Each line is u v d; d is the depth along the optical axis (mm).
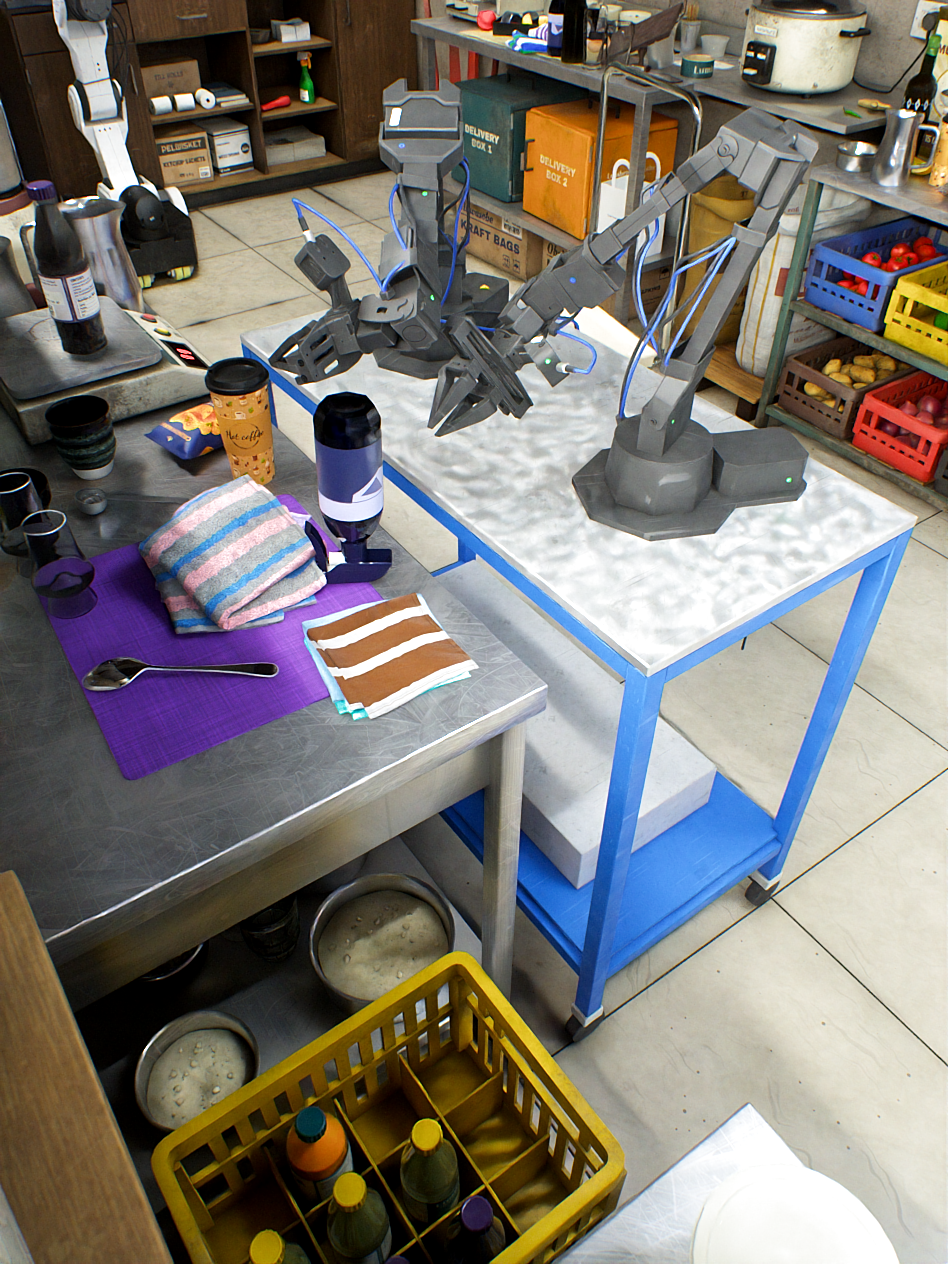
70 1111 469
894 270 2724
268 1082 1038
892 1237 1394
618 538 1173
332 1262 1129
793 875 1852
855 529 1189
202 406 1390
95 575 1171
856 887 1833
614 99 3603
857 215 2869
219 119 4697
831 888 1831
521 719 1045
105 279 1598
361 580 1157
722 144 913
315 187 4848
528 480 1267
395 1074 1241
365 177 4968
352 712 1002
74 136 4092
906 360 2543
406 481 1303
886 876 1851
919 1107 1531
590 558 1143
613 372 1493
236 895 990
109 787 933
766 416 3042
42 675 1046
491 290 1591
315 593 1147
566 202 3478
